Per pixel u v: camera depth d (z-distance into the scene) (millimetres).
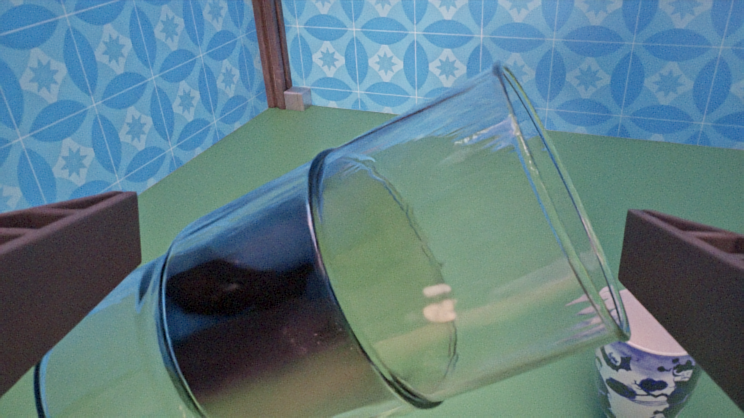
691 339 81
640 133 732
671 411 345
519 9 716
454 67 783
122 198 97
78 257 84
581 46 710
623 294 368
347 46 829
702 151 698
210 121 781
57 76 568
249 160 746
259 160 745
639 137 735
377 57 819
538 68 741
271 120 855
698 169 662
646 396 338
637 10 669
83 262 85
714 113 689
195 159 757
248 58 834
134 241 103
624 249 103
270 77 871
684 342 83
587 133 757
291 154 754
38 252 74
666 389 333
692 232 88
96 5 595
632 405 347
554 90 747
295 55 868
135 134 667
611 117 736
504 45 744
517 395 408
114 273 95
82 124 601
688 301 82
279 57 851
